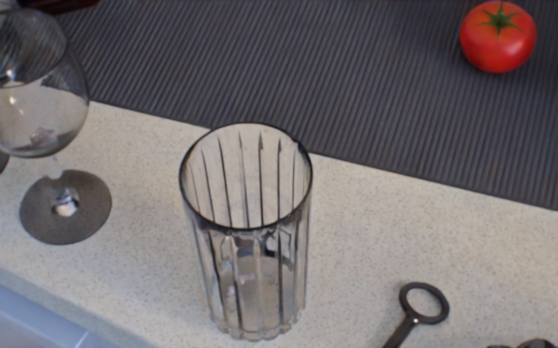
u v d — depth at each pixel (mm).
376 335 679
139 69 818
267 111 790
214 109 792
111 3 863
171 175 760
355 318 687
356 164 763
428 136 773
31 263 716
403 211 738
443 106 790
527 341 648
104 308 694
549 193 740
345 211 738
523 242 720
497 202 741
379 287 701
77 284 706
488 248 718
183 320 688
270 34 839
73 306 702
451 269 708
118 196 749
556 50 823
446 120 782
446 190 748
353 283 703
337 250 719
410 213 737
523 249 717
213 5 860
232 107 793
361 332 681
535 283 701
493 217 733
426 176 751
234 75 813
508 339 676
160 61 823
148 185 755
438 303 693
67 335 828
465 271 707
